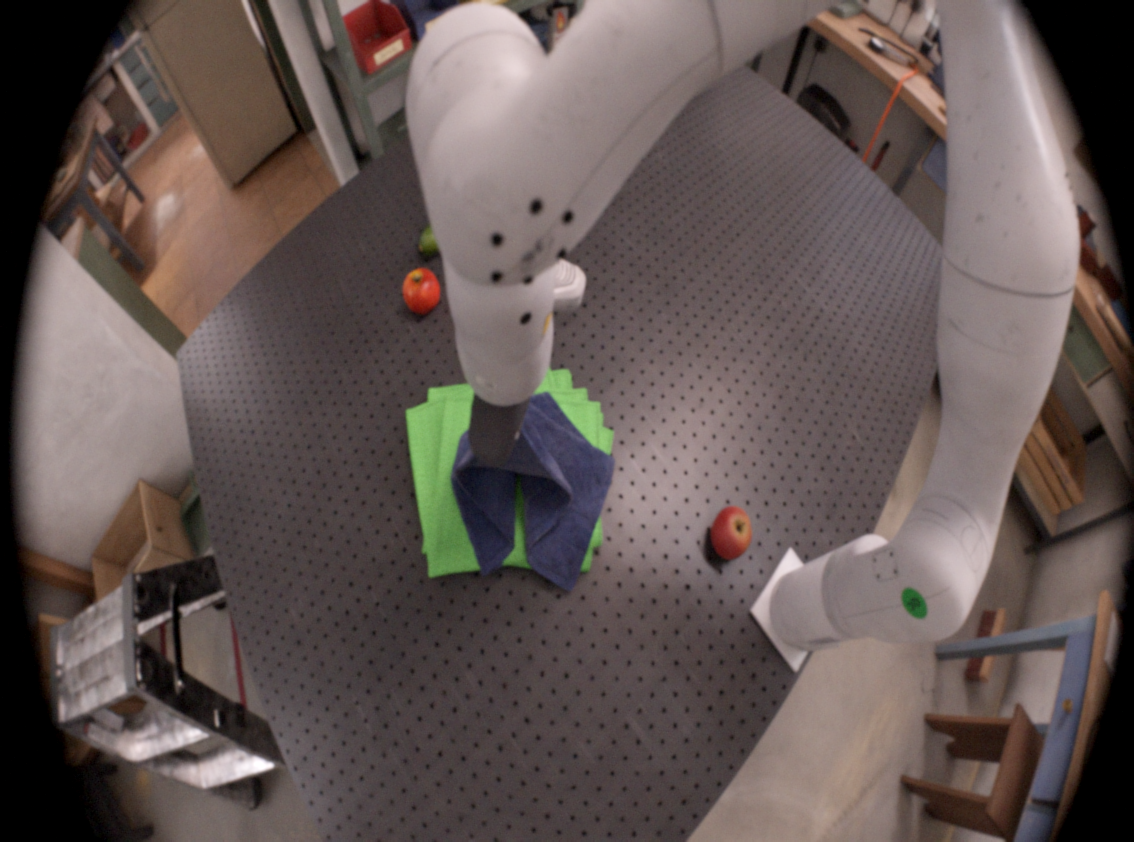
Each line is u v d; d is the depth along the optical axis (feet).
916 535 0.877
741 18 0.342
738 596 1.840
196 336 2.336
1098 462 3.513
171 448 4.079
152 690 1.699
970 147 0.454
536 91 0.349
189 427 2.092
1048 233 0.378
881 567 0.997
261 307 2.392
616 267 2.448
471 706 1.678
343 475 2.008
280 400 2.154
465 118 0.379
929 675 3.886
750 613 1.805
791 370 2.241
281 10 2.570
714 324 2.327
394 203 2.666
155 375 3.446
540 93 0.350
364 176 2.794
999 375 0.535
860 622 1.147
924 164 3.589
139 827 2.800
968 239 0.514
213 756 2.725
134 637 1.674
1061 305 0.408
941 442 0.873
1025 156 0.377
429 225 2.339
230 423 2.102
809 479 2.027
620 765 1.606
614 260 2.466
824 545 1.912
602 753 1.623
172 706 1.827
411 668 1.720
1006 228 0.433
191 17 4.023
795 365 2.253
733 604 1.828
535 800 1.573
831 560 1.354
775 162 2.899
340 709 1.637
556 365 2.220
